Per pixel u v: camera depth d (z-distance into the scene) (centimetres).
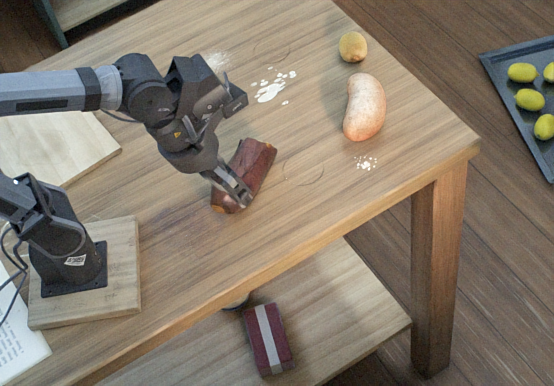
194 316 119.8
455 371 198.6
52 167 136.7
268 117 138.8
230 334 187.2
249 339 181.2
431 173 129.3
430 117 134.4
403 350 203.5
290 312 188.7
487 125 242.1
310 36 149.2
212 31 153.3
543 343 199.9
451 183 138.3
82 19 279.8
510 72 248.0
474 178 231.5
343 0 282.4
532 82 249.7
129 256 123.4
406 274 216.1
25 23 297.1
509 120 242.2
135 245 124.5
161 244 126.2
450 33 266.5
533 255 214.6
